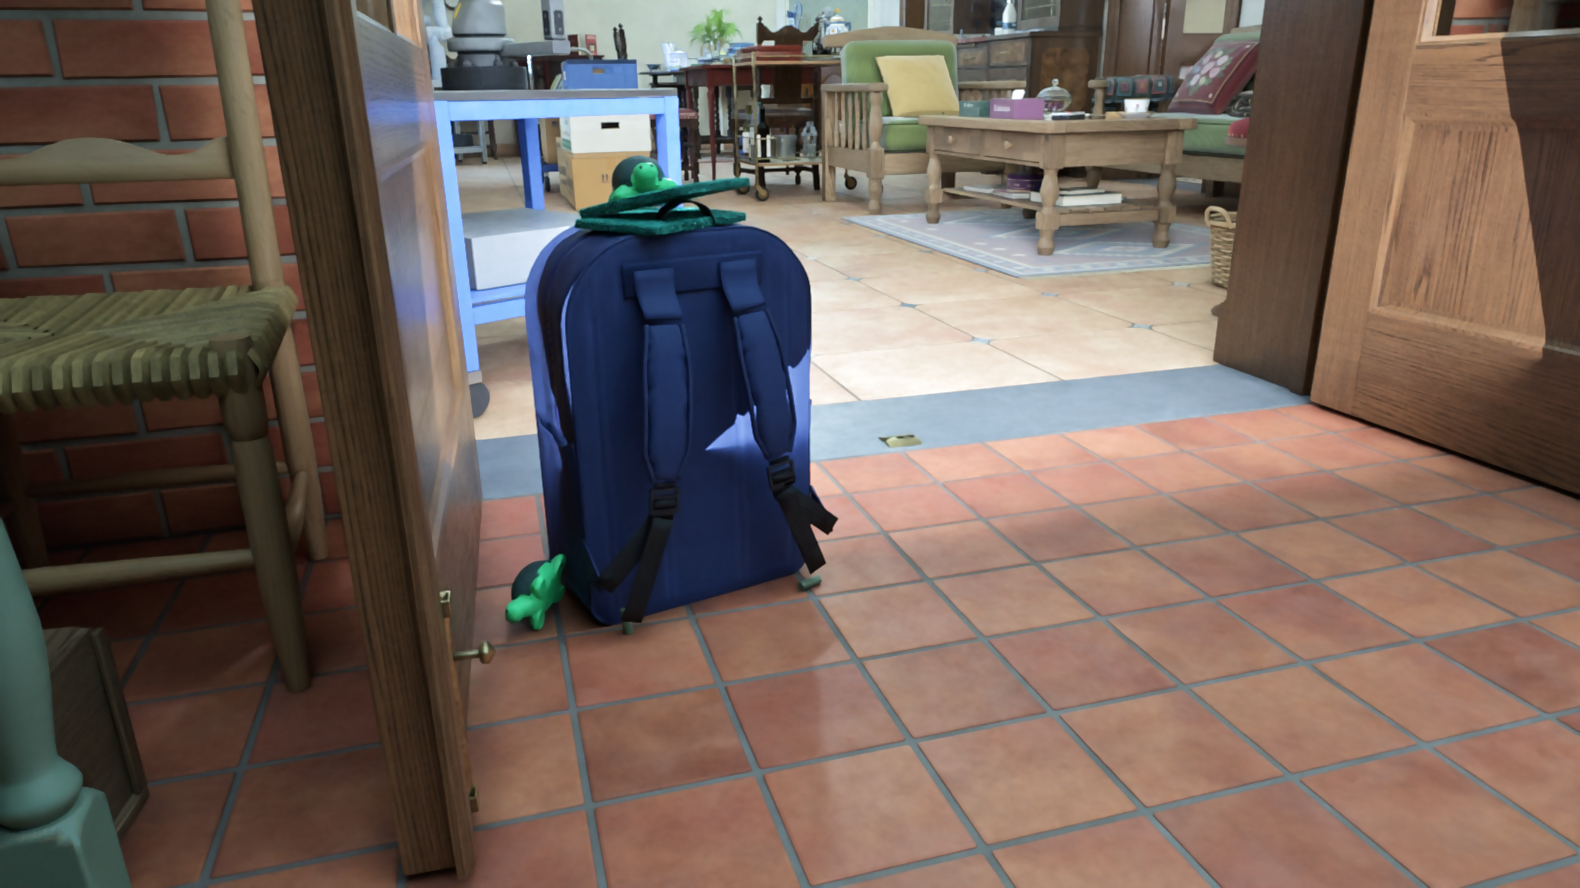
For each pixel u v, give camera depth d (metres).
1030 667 1.072
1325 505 1.470
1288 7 1.927
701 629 1.158
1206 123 4.332
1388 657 1.081
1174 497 1.507
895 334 2.526
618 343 1.070
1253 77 4.815
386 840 0.836
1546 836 0.822
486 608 1.211
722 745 0.952
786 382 1.135
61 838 0.532
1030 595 1.223
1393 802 0.864
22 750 0.519
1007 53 6.588
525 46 1.971
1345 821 0.844
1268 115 2.005
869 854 0.814
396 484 0.687
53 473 1.350
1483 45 1.527
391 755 0.749
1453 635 1.123
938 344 2.428
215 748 0.958
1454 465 1.616
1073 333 2.510
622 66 5.116
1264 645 1.107
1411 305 1.706
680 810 0.866
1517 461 1.553
